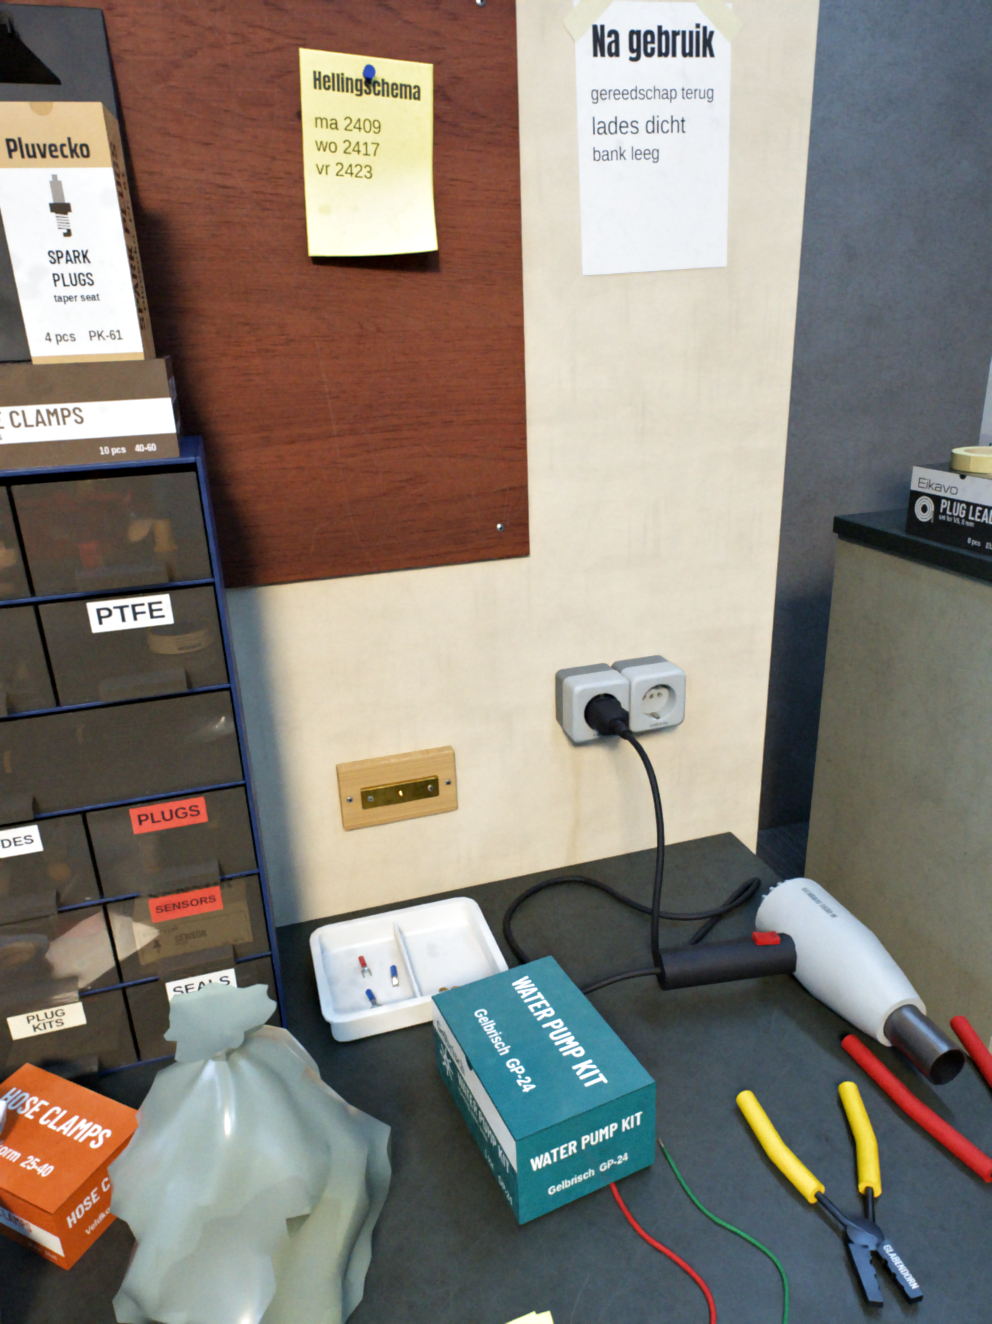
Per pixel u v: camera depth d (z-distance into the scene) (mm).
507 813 987
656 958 812
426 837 966
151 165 686
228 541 794
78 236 573
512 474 852
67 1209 596
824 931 790
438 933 917
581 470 881
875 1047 760
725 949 801
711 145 815
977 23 2025
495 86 739
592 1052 663
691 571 956
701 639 988
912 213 2129
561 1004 713
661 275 841
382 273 760
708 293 861
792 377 2177
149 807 695
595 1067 649
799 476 2273
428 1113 712
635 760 1015
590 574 921
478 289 788
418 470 824
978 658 1316
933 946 1493
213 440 763
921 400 2307
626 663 956
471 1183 653
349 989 844
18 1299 585
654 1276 585
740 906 947
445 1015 707
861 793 1619
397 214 743
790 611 2402
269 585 827
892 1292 570
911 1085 721
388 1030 793
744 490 943
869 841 1616
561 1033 683
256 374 757
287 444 782
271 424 773
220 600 660
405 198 743
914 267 2177
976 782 1353
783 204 854
